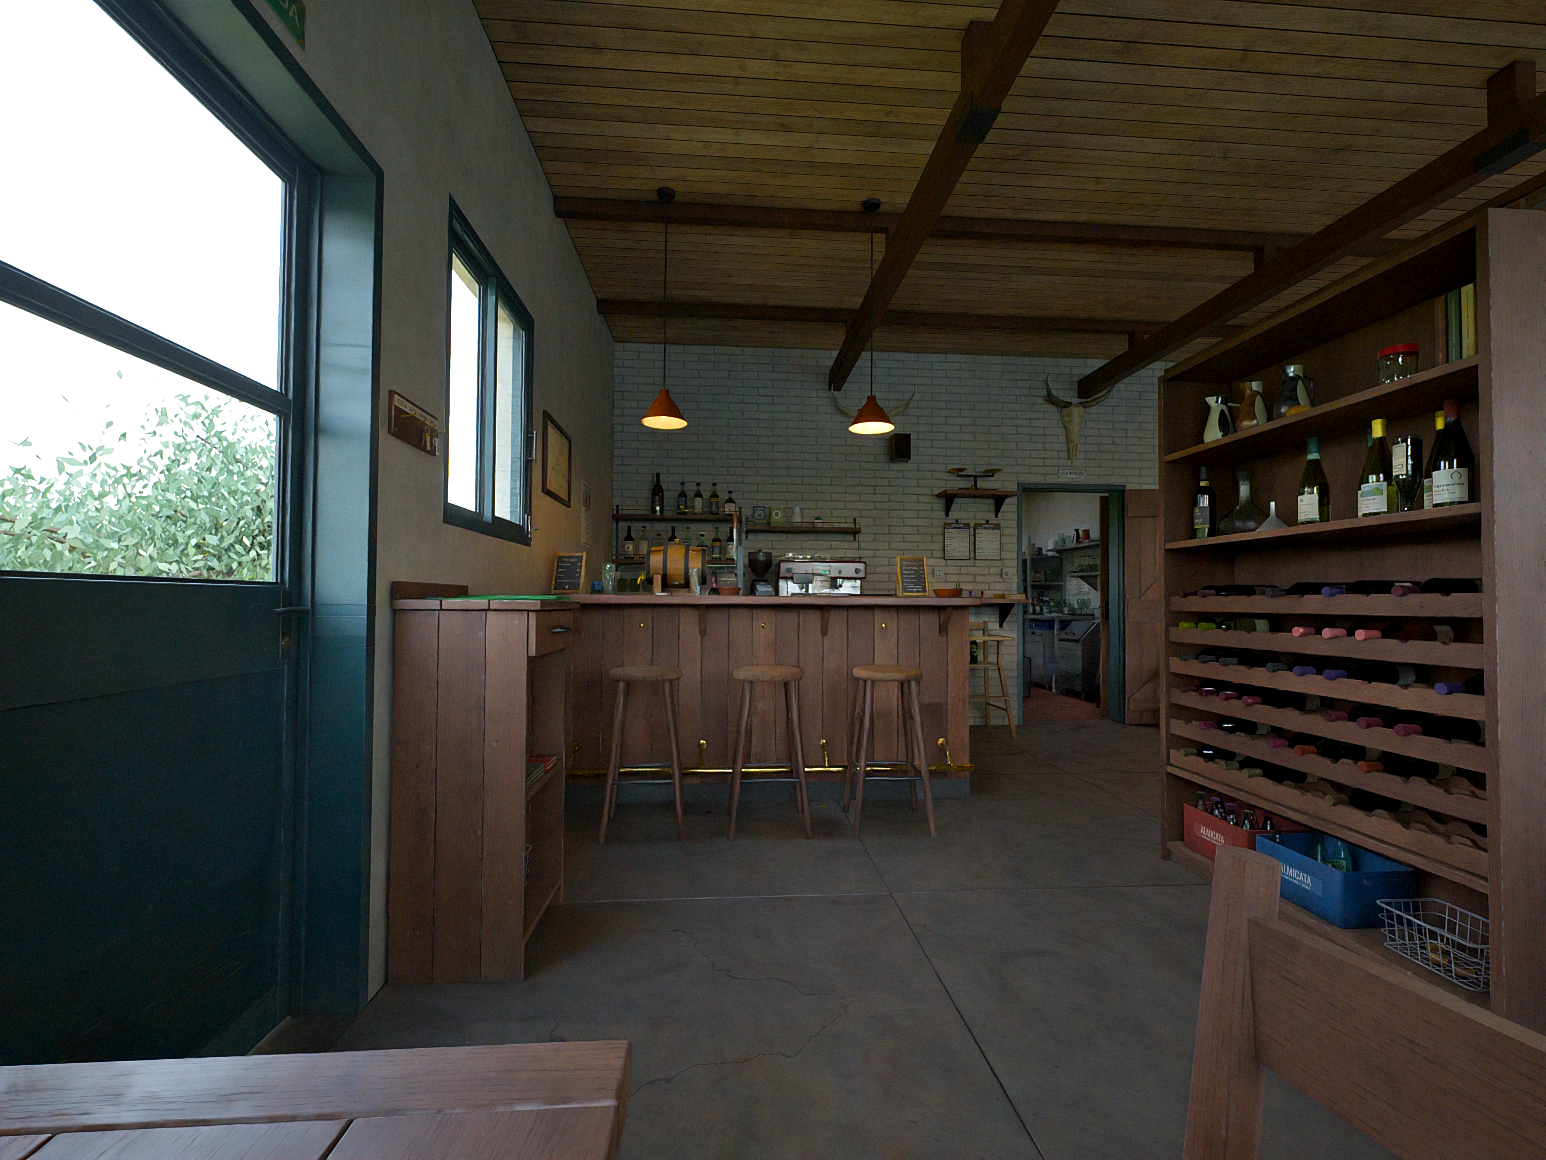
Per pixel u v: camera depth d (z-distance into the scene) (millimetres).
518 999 1733
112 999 1186
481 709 1819
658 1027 1622
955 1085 1433
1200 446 2519
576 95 2808
